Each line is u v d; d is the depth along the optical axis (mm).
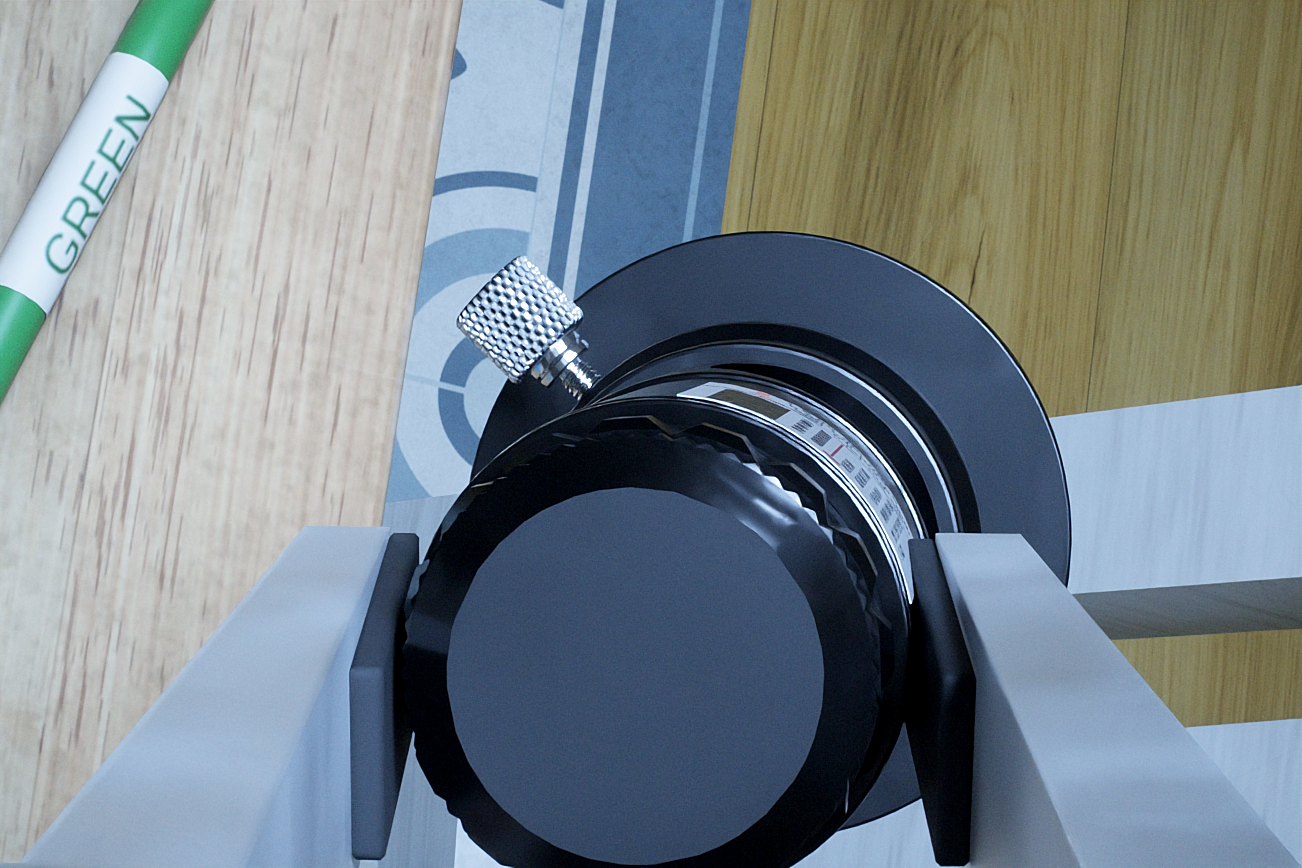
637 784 205
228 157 584
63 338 566
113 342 570
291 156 590
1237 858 153
